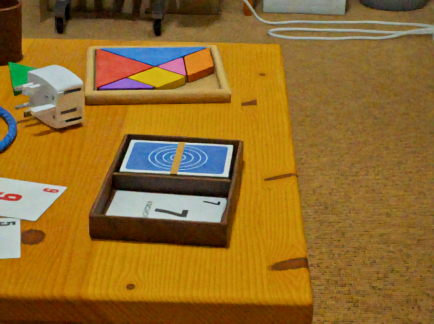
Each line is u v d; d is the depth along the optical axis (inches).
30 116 40.23
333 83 95.15
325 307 62.51
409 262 67.33
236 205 34.91
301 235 33.23
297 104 90.55
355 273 66.01
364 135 84.99
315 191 75.97
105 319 30.15
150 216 33.66
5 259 31.54
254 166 37.59
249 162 37.87
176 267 31.33
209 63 45.27
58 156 38.01
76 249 32.15
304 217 72.43
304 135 84.76
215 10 111.99
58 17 105.52
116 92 42.26
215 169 35.69
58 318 30.16
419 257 67.92
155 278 30.75
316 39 105.66
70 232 33.08
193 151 36.94
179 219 33.52
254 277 30.91
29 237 32.75
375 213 73.15
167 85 43.13
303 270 31.31
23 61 46.66
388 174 78.69
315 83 95.06
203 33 106.89
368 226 71.47
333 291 64.09
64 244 32.40
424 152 82.30
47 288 30.16
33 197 35.05
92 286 30.30
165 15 111.92
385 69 98.63
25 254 31.83
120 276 30.81
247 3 106.91
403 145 83.40
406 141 84.10
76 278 30.67
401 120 87.88
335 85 94.72
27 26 107.78
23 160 37.65
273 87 44.45
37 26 107.84
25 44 48.66
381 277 65.64
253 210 34.62
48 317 30.15
